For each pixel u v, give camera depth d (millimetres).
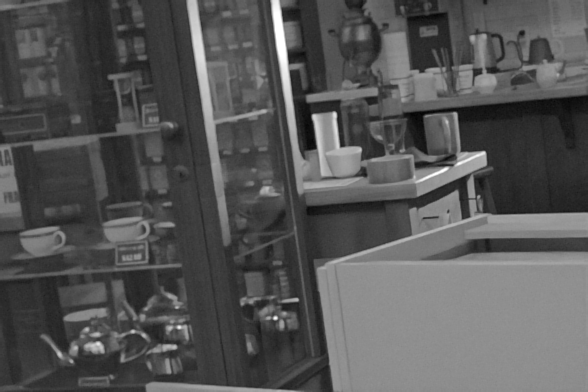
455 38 8289
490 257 2650
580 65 7949
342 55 8376
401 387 2322
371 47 8316
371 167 3215
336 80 8792
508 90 6036
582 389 2134
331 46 8747
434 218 3415
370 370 2349
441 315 2242
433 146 3581
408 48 8326
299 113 8424
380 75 8468
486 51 8057
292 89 8475
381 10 8594
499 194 6260
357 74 8413
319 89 8685
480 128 6210
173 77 2781
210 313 2886
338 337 2366
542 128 6131
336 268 2334
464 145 6248
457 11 8345
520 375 2189
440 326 2249
